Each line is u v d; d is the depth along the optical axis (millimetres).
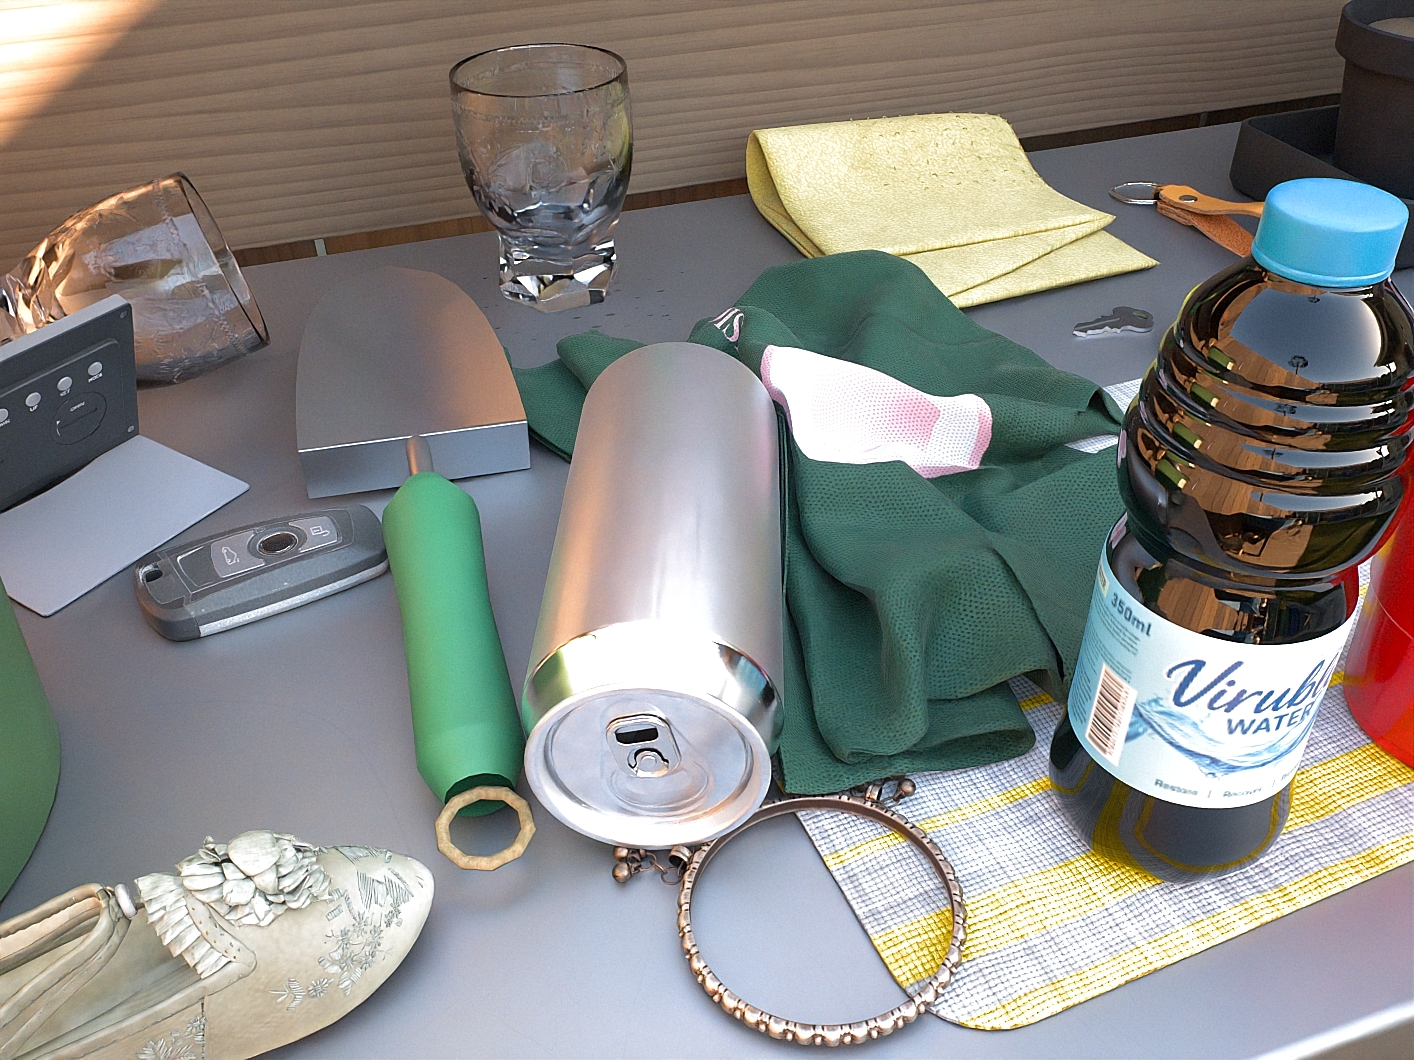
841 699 343
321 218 624
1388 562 319
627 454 346
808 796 322
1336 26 752
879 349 493
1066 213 609
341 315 515
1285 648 254
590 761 299
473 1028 279
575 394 498
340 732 353
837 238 589
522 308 565
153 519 435
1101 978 284
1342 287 221
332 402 465
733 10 629
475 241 626
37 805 322
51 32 540
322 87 588
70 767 345
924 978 285
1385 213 218
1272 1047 272
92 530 429
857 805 320
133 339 441
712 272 592
